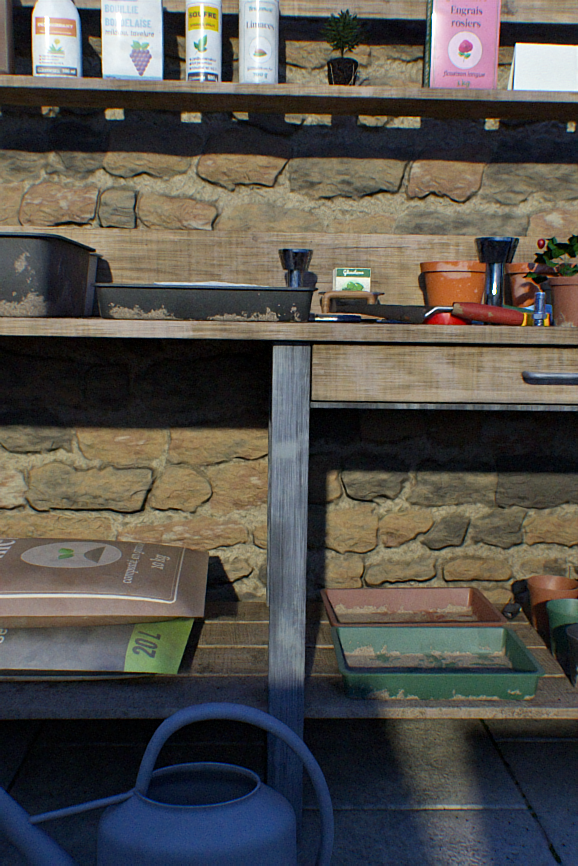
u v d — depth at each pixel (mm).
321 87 1703
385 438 2033
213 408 2013
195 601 1603
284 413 1397
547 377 1360
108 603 1530
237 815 1164
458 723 1954
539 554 2095
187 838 1136
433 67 1760
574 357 1396
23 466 2016
